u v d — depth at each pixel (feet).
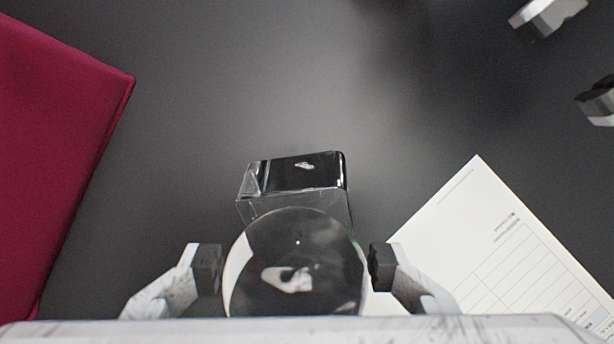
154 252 0.994
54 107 0.689
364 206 1.002
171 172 0.974
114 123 0.944
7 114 0.587
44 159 0.732
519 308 1.046
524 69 0.979
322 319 0.324
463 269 1.028
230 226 0.994
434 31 0.960
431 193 1.005
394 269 0.438
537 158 1.005
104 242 0.987
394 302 1.031
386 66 0.965
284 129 0.973
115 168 0.968
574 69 0.983
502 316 0.334
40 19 0.923
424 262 1.022
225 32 0.942
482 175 1.002
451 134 0.990
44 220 0.827
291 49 0.952
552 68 0.981
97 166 0.965
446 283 1.031
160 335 0.299
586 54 0.980
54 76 0.664
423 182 1.001
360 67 0.963
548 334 0.313
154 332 0.302
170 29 0.936
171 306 0.401
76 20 0.926
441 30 0.961
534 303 1.046
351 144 0.983
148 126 0.959
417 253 1.019
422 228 1.012
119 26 0.931
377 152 0.988
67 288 0.996
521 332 0.314
